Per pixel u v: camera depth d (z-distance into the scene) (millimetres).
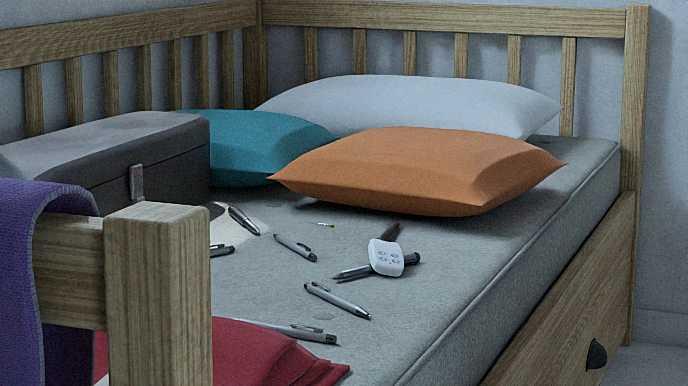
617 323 2424
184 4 2491
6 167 1469
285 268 1532
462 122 2165
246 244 1646
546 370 1722
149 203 685
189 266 661
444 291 1440
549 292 1811
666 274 2574
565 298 1819
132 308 659
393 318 1340
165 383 661
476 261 1569
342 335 1284
